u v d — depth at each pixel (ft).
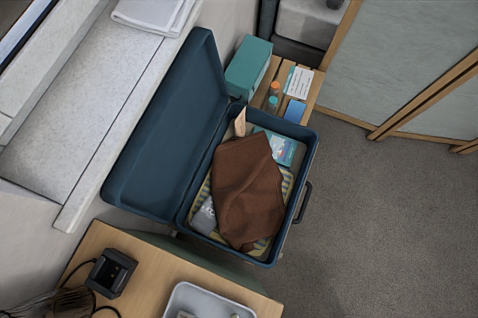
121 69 1.916
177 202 2.980
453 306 4.371
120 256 1.791
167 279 1.868
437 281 4.481
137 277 1.873
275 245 3.047
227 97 3.318
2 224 1.281
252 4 3.943
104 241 1.946
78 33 1.938
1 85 1.516
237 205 3.252
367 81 3.920
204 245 4.681
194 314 1.787
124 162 1.982
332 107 4.827
